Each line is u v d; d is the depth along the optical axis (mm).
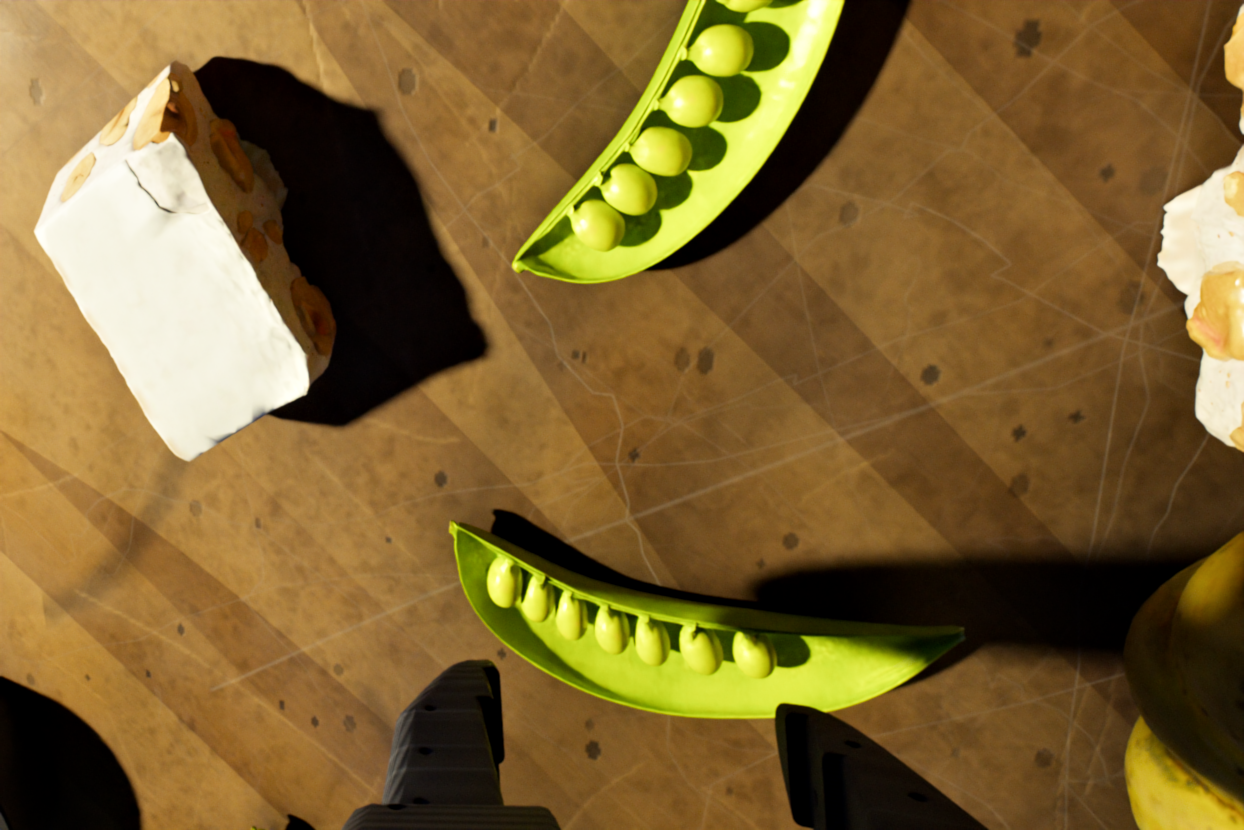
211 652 181
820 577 136
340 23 131
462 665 114
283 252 137
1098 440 117
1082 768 133
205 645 181
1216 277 101
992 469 123
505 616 151
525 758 165
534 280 134
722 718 149
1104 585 123
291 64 135
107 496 176
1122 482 118
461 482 150
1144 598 122
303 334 131
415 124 132
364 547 160
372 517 158
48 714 204
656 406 135
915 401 123
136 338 136
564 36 122
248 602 173
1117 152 107
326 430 155
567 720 159
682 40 111
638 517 142
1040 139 109
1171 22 101
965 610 130
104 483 175
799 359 126
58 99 150
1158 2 101
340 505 159
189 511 171
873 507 130
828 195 118
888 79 112
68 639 193
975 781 138
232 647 179
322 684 174
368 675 170
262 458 161
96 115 149
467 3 124
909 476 127
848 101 114
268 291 127
